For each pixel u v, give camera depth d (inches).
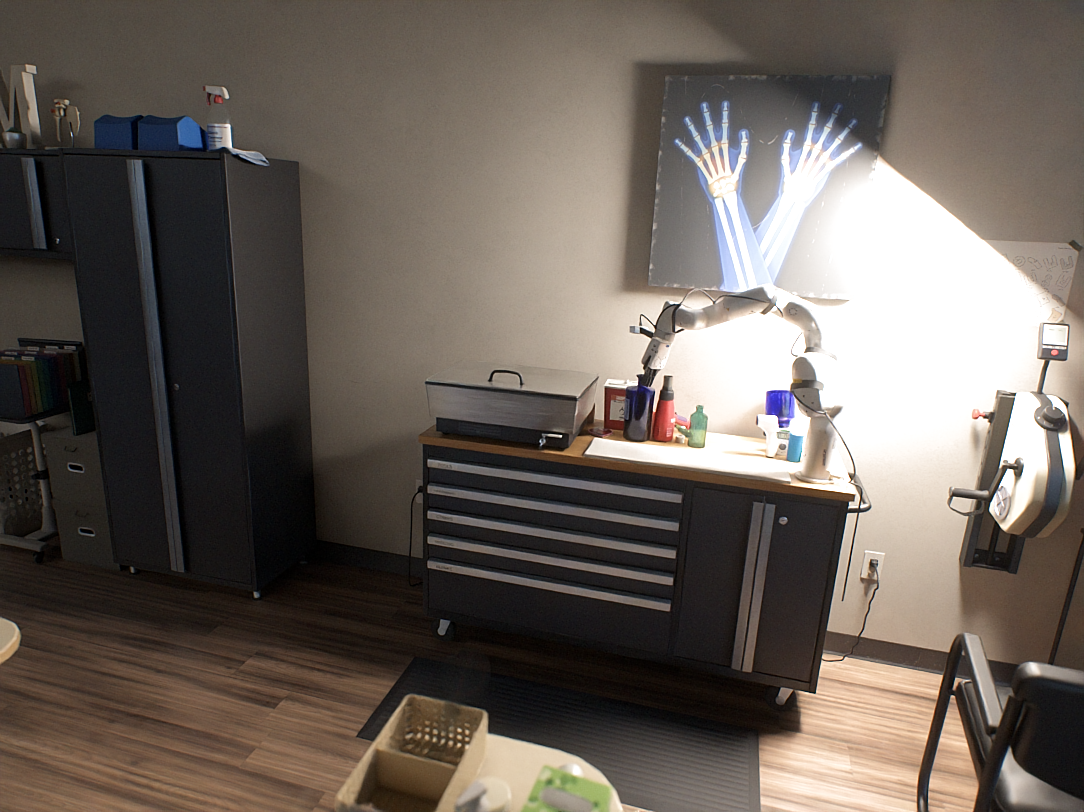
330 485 132.34
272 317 114.97
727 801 84.06
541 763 50.75
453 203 112.38
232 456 113.50
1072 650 104.69
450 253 114.62
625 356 111.29
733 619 96.05
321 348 125.42
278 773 85.70
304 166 117.51
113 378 115.90
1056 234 92.11
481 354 117.64
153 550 123.21
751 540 91.44
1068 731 57.34
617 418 106.94
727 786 86.31
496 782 46.64
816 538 90.23
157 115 122.33
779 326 104.06
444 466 100.70
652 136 102.07
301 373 124.67
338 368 125.53
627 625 100.57
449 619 108.43
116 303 111.91
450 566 104.73
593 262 108.89
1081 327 94.00
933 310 98.10
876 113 92.75
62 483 127.34
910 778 89.44
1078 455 97.95
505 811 45.22
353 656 108.27
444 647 111.49
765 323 104.47
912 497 105.20
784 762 91.12
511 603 104.75
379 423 126.16
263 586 120.90
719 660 98.15
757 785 87.04
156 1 117.05
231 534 117.65
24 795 80.98
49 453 126.37
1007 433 95.78
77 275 112.55
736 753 91.65
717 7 95.78
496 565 103.78
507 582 104.02
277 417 119.32
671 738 93.74
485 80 106.28
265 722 93.89
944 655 109.78
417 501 127.93
